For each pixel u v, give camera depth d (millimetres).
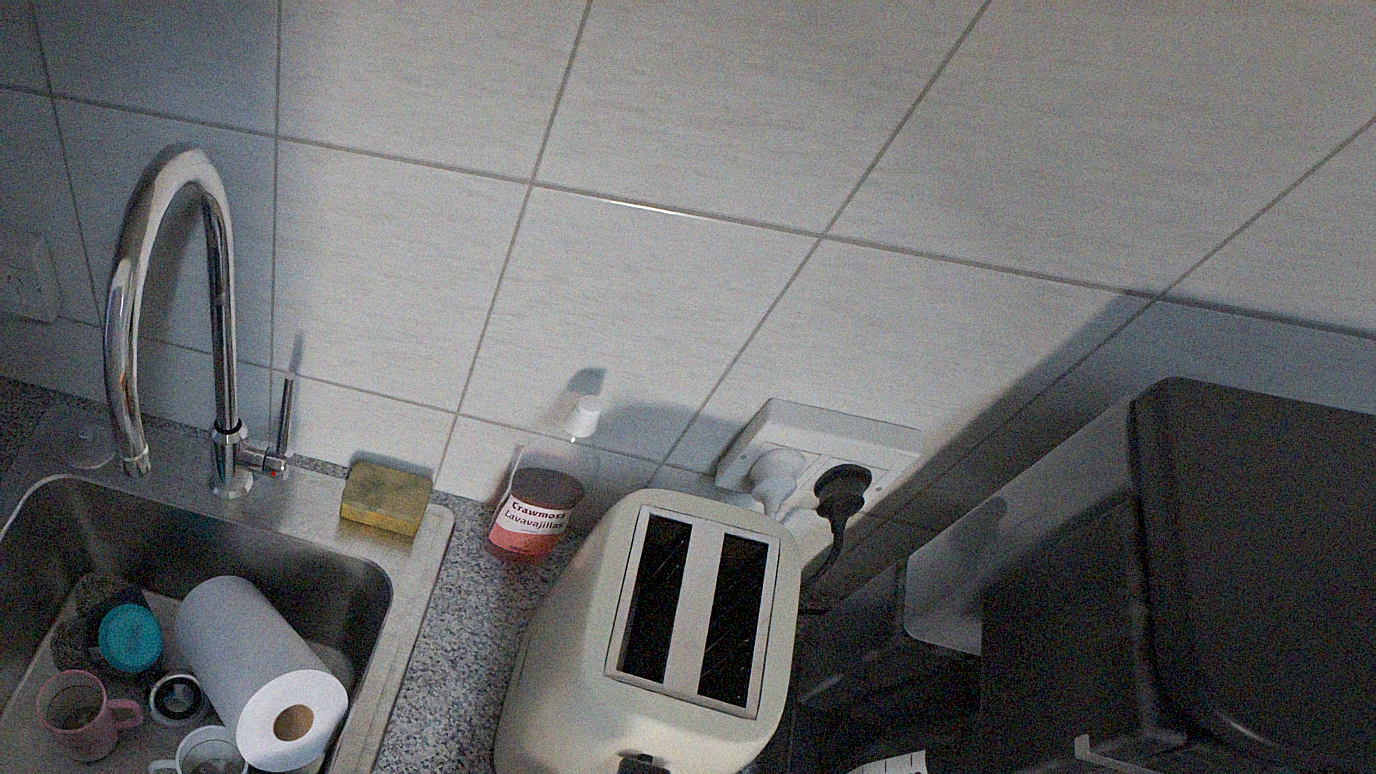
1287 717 317
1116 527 387
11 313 788
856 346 520
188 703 885
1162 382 393
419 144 510
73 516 867
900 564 552
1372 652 327
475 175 514
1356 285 404
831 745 612
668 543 557
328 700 695
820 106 420
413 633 713
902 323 498
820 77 410
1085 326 463
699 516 537
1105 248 428
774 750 631
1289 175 379
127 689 900
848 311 503
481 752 666
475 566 744
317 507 779
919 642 525
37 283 704
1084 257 435
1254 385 458
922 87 399
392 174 533
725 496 664
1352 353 429
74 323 767
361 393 712
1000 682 425
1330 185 377
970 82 391
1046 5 360
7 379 876
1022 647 419
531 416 665
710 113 440
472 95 475
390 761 667
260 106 525
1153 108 376
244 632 725
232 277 576
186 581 905
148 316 724
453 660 704
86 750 827
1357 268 399
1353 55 340
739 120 438
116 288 435
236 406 694
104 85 552
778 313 520
